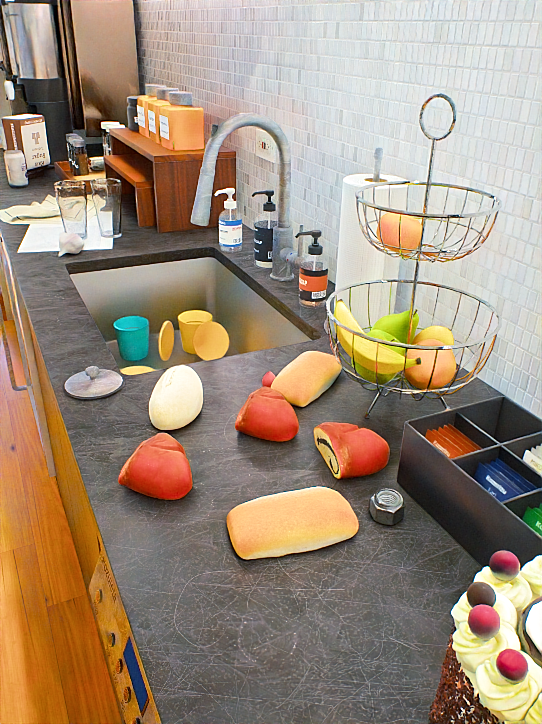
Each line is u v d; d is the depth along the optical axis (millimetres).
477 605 444
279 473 841
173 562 697
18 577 1795
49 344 1164
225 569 690
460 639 450
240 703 553
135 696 702
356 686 570
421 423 798
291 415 897
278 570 690
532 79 875
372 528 752
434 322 1169
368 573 689
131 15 2448
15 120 2236
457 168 1040
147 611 638
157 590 662
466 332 1094
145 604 646
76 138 2315
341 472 811
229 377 1068
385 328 980
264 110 1642
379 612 643
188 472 787
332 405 996
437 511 756
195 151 1775
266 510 712
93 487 807
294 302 1368
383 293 1161
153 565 693
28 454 2307
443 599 660
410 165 1147
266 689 566
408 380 935
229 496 797
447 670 485
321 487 758
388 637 617
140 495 795
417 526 756
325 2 1297
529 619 449
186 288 1728
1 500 2082
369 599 658
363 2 1183
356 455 814
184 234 1797
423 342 922
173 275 1697
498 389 1049
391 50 1136
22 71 2411
